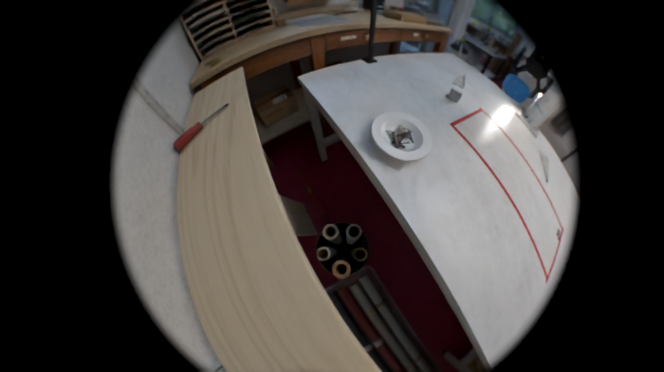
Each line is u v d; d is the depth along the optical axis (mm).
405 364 572
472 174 397
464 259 300
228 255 195
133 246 97
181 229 207
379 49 1400
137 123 150
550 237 279
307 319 162
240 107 340
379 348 642
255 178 250
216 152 279
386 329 703
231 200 233
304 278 187
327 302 174
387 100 526
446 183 386
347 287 846
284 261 196
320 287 185
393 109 504
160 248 154
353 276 910
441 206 360
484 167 408
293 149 1318
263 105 1000
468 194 371
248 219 220
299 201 1124
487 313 228
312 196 1084
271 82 1192
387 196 389
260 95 1235
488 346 180
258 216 223
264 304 168
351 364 131
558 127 711
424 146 390
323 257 605
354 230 655
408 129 398
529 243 288
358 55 1376
